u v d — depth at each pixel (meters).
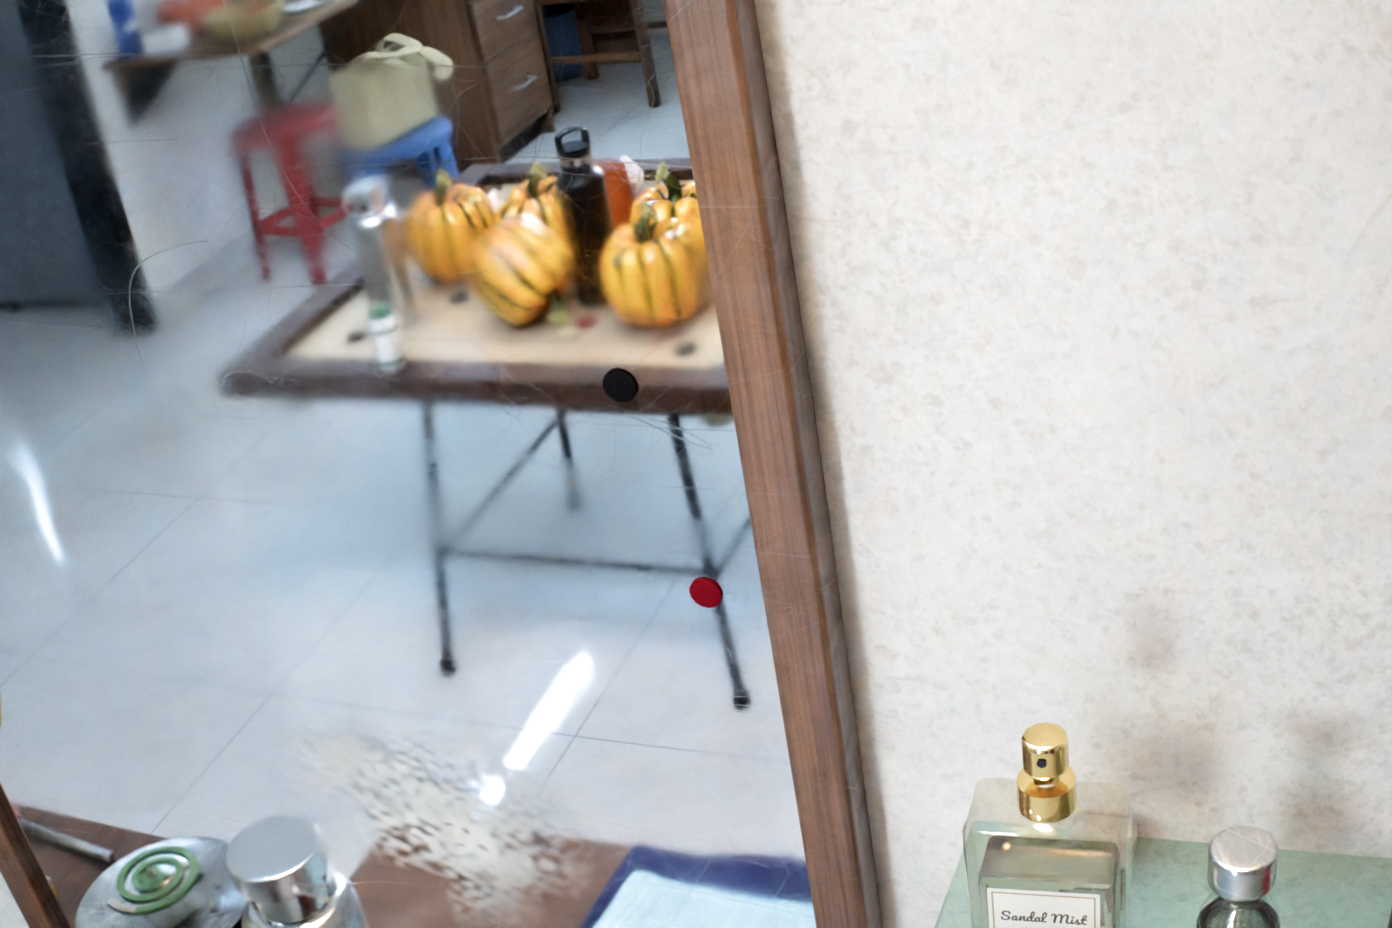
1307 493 0.497
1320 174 0.447
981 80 0.471
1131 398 0.504
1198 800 0.572
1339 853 0.561
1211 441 0.501
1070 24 0.452
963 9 0.462
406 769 0.692
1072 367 0.506
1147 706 0.560
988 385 0.520
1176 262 0.476
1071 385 0.510
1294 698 0.536
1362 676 0.522
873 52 0.478
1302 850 0.566
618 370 0.550
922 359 0.524
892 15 0.470
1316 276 0.462
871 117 0.489
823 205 0.509
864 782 0.624
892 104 0.484
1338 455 0.487
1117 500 0.524
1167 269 0.479
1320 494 0.496
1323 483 0.494
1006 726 0.586
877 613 0.581
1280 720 0.542
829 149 0.499
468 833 0.699
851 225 0.510
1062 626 0.556
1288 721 0.541
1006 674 0.574
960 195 0.491
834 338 0.532
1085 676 0.563
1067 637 0.557
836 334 0.531
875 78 0.482
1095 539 0.534
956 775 0.606
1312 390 0.480
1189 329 0.485
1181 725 0.558
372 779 0.704
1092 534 0.534
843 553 0.573
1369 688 0.523
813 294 0.527
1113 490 0.523
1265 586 0.519
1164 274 0.480
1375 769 0.538
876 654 0.590
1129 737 0.569
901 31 0.472
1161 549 0.527
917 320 0.518
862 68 0.482
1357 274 0.457
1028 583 0.552
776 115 0.500
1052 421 0.518
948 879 0.634
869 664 0.594
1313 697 0.533
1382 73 0.425
